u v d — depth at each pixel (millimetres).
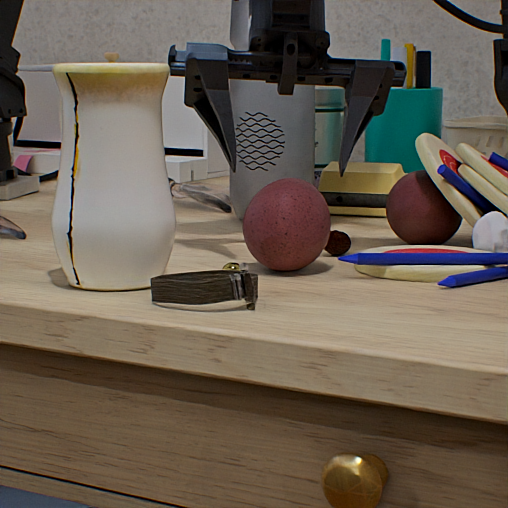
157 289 776
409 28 1493
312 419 727
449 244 1016
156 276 802
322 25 965
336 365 678
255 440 749
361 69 930
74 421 820
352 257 863
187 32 1654
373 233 1074
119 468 806
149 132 816
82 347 768
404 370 658
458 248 935
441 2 979
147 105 813
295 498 740
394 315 752
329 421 722
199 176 1484
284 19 946
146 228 813
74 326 769
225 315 752
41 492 846
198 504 778
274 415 740
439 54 1478
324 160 1455
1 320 799
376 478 681
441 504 692
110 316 754
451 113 1480
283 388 699
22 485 854
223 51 935
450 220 983
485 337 696
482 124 1304
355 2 1525
